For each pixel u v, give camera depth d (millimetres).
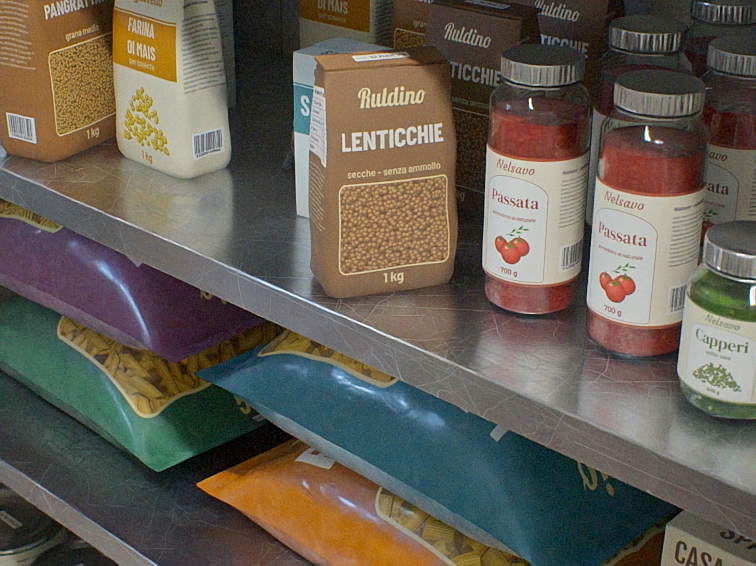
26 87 1328
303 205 1221
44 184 1302
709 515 850
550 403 920
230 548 1399
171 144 1304
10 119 1356
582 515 1140
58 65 1329
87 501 1477
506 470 1140
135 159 1360
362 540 1291
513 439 1154
